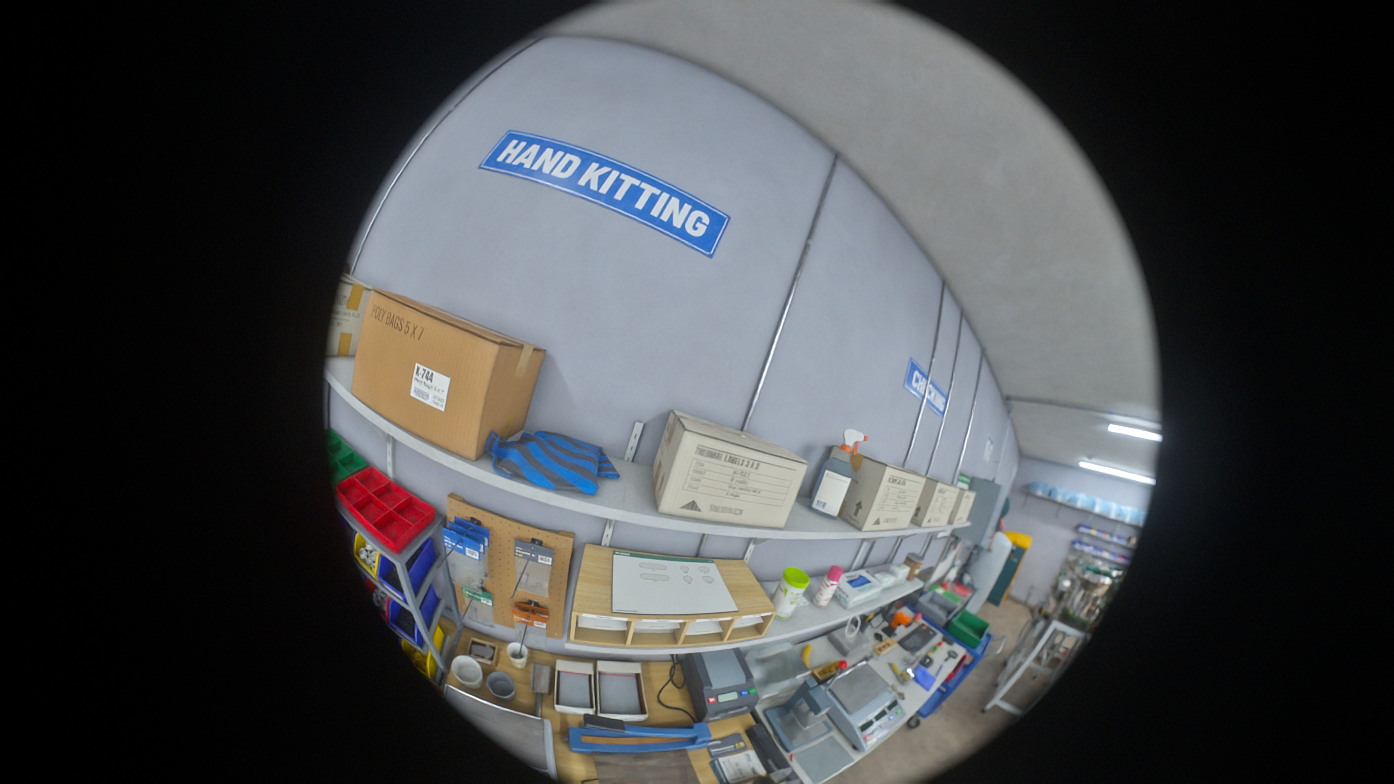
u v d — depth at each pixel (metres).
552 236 0.432
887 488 0.642
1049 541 2.479
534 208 0.398
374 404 0.146
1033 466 3.349
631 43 0.335
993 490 1.500
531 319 0.442
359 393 0.121
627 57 0.357
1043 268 0.626
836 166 0.738
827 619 0.645
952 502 0.942
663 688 0.512
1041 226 0.476
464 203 0.303
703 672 0.569
